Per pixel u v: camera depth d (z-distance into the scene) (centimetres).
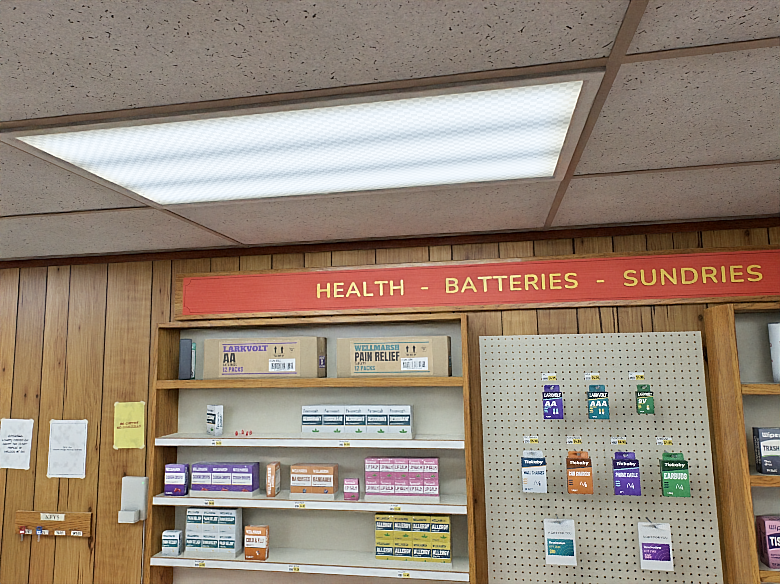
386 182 150.6
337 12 77.9
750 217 201.0
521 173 145.3
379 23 80.6
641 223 205.5
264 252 234.8
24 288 256.4
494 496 206.7
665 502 196.1
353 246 227.9
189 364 223.0
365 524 215.2
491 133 118.9
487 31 83.1
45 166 137.4
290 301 228.9
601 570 197.4
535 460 196.1
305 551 215.6
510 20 80.5
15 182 149.1
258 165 135.9
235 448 228.3
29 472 245.4
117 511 235.8
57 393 247.2
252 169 138.7
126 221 191.1
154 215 183.9
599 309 209.2
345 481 204.8
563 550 192.2
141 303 244.7
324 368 221.3
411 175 145.2
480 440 211.8
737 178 156.2
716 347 192.0
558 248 214.5
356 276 224.9
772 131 123.2
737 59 92.7
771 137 126.6
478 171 143.1
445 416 214.2
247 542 208.5
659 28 83.4
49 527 238.7
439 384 200.2
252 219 190.8
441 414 214.6
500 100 103.7
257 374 214.8
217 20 79.4
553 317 211.9
